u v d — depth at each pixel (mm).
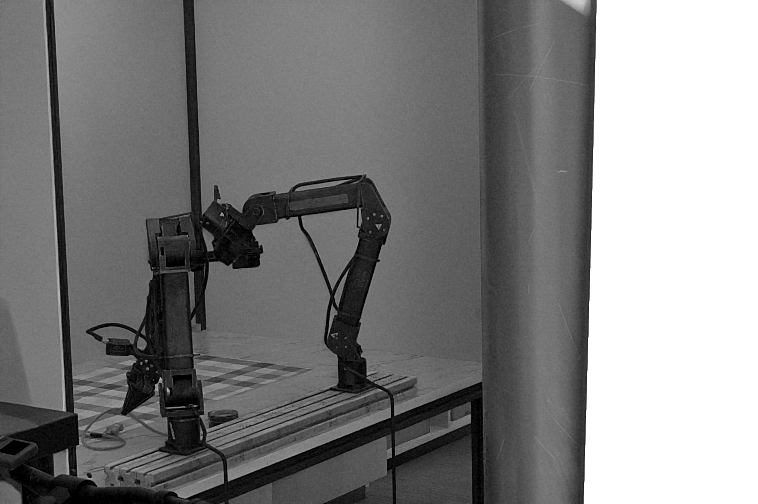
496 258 443
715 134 347
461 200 4321
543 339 428
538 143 422
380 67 4395
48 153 3046
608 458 368
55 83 3042
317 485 5498
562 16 411
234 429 3637
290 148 4580
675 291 356
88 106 4419
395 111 4389
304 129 4547
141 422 3773
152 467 3379
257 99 4616
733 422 353
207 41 4679
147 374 3735
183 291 3488
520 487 442
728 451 354
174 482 3387
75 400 4073
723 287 350
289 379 4231
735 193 346
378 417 3914
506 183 435
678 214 353
